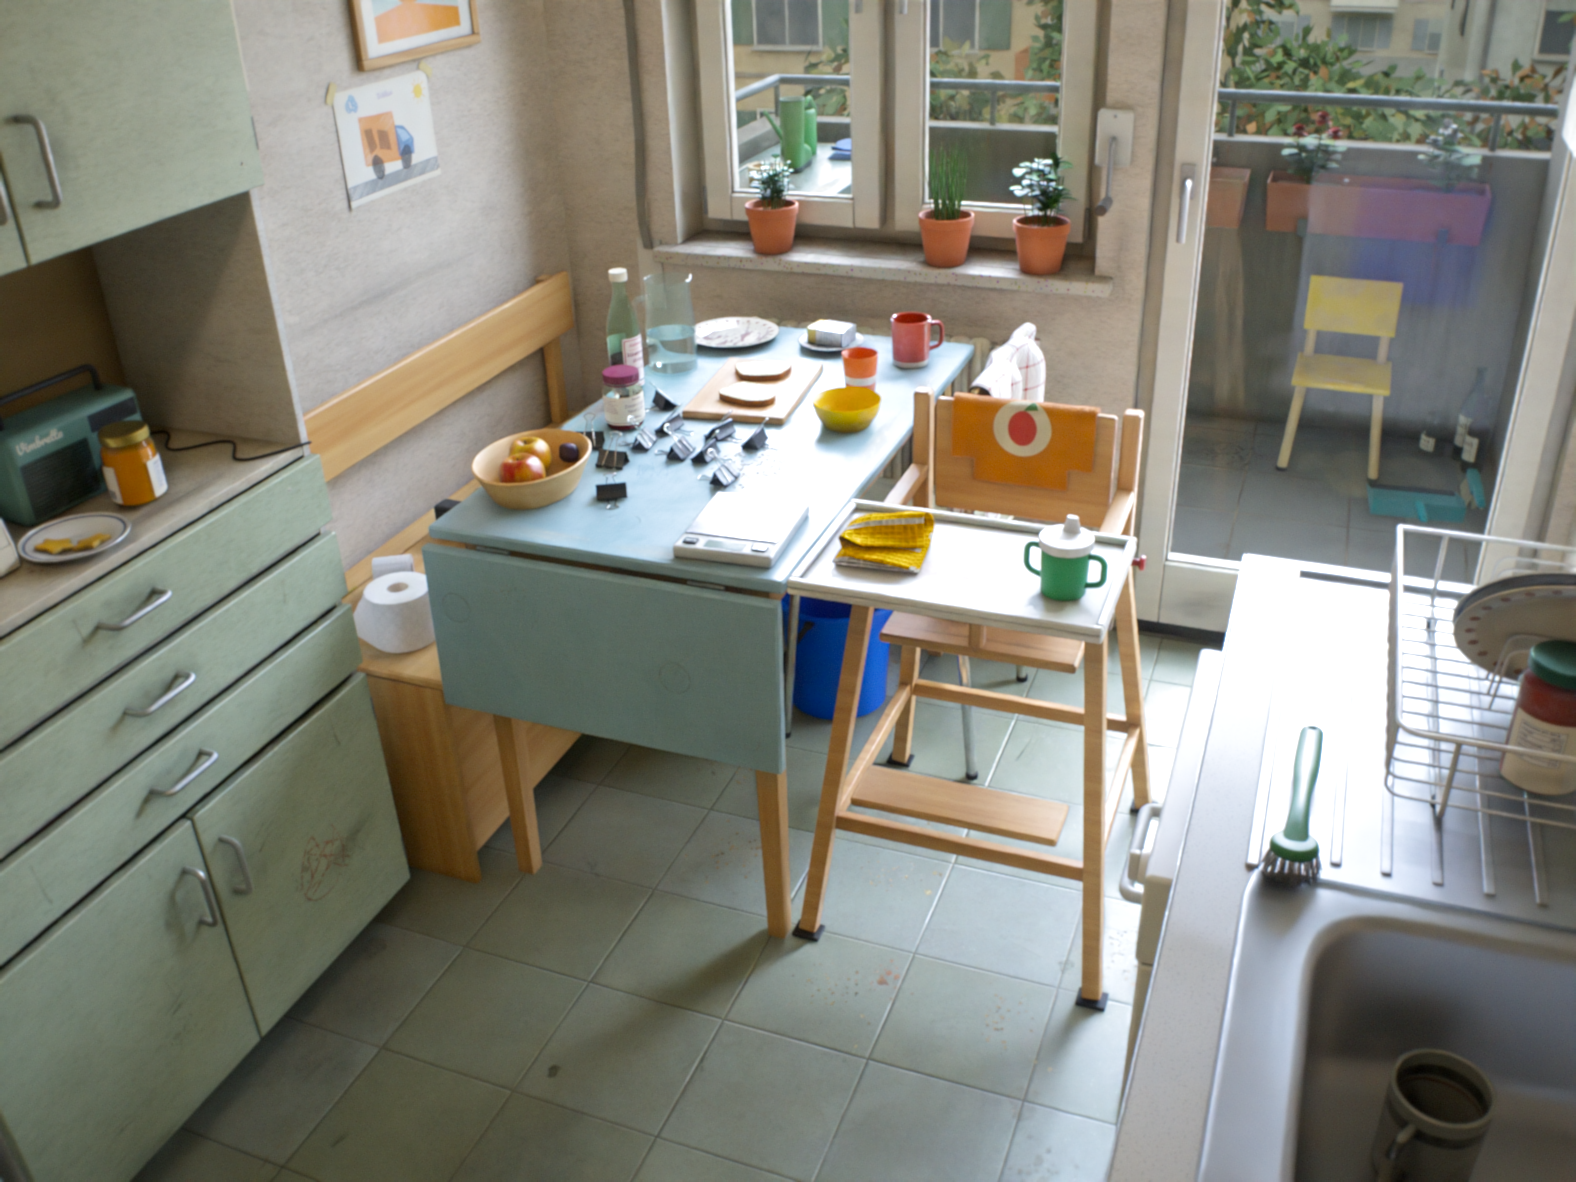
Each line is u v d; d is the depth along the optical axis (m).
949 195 2.967
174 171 1.710
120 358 2.104
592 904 2.497
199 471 1.970
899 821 2.679
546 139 3.182
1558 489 2.751
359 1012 2.277
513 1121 2.071
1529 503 2.798
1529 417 2.719
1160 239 2.889
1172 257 2.840
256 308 1.955
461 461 3.059
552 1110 2.088
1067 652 2.144
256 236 1.895
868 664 2.934
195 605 1.861
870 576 1.987
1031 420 2.244
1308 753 1.301
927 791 2.247
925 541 2.037
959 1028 2.208
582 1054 2.185
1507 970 1.099
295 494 2.019
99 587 1.702
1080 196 2.921
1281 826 1.239
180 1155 2.024
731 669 2.075
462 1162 2.006
